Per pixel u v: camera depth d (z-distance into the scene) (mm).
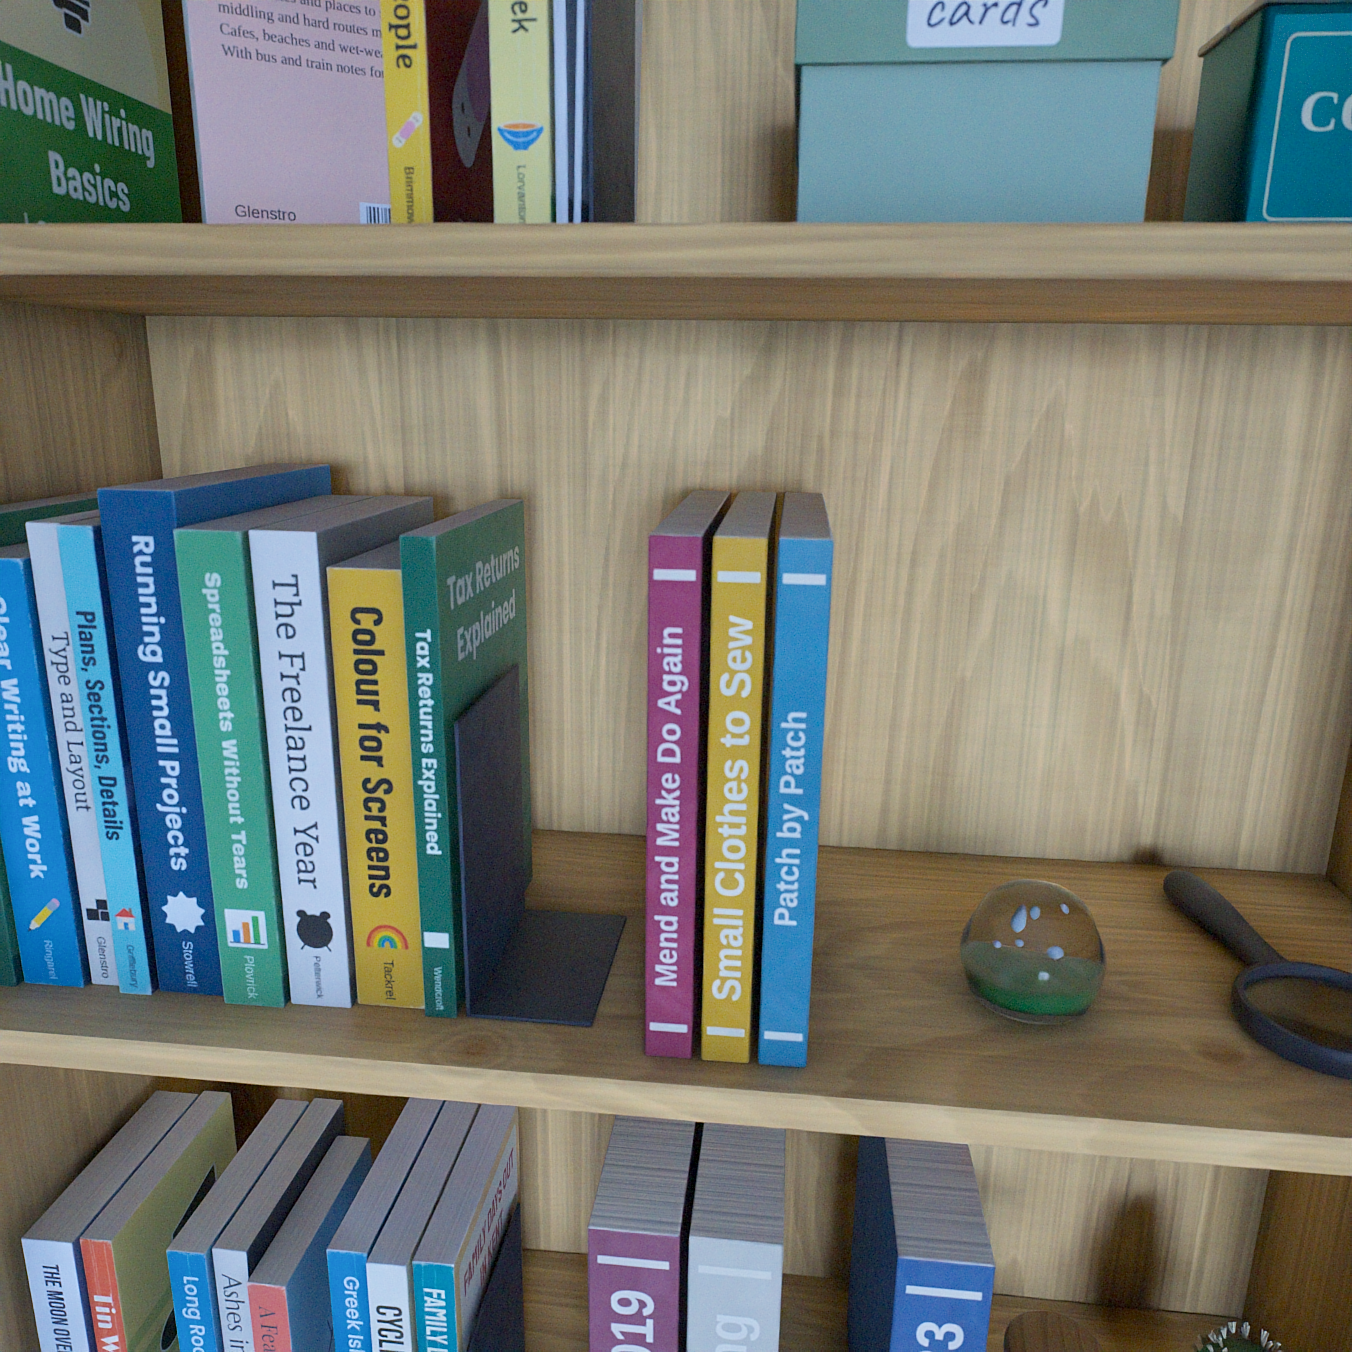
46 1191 623
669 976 482
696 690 446
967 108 382
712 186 626
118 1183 626
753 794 455
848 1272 813
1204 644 663
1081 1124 456
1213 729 676
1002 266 373
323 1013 524
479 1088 485
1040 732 689
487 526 538
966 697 688
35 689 502
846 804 716
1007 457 647
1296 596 650
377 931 520
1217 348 619
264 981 525
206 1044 498
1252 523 642
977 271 374
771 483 667
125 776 508
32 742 509
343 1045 499
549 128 411
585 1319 776
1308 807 683
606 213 448
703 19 604
